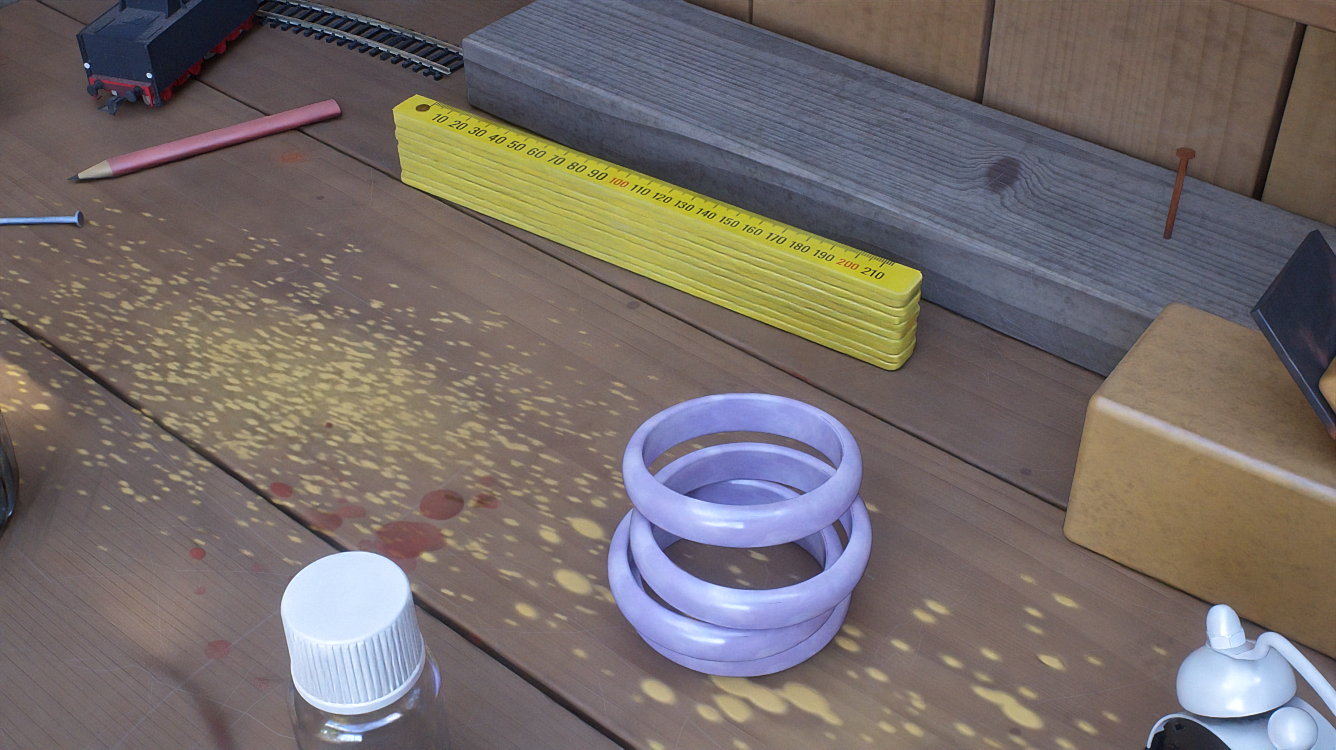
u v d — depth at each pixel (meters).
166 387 0.554
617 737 0.435
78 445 0.531
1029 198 0.578
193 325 0.582
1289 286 0.423
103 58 0.697
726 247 0.569
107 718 0.440
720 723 0.435
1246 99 0.570
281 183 0.658
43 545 0.494
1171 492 0.451
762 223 0.568
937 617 0.464
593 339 0.572
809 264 0.549
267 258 0.615
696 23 0.692
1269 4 0.498
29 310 0.591
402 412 0.540
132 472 0.520
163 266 0.612
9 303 0.595
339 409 0.542
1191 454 0.439
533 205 0.617
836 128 0.619
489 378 0.555
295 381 0.555
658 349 0.566
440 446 0.526
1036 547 0.486
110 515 0.504
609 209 0.593
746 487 0.475
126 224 0.636
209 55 0.744
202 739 0.434
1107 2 0.587
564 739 0.432
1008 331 0.566
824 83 0.648
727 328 0.577
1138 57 0.590
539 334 0.574
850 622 0.463
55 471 0.521
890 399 0.544
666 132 0.630
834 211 0.592
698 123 0.624
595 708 0.440
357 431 0.534
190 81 0.729
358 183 0.657
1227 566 0.452
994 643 0.456
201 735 0.435
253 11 0.759
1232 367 0.461
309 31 0.764
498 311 0.586
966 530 0.492
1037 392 0.545
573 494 0.508
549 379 0.554
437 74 0.728
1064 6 0.600
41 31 0.772
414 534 0.495
